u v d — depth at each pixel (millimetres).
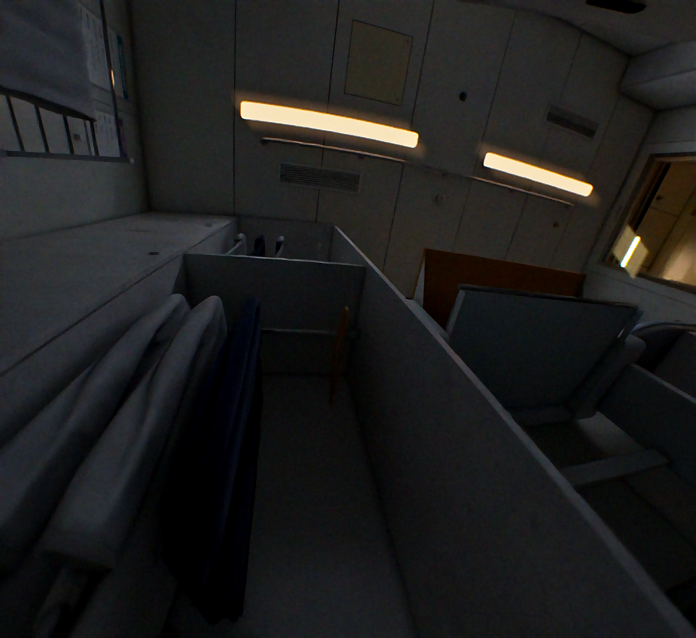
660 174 2015
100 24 990
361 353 1037
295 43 1348
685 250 2276
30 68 466
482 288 689
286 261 963
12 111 625
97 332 474
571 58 1548
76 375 421
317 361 1201
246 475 561
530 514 274
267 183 1699
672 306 1730
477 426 379
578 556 217
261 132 1548
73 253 700
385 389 766
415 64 1478
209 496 252
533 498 273
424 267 879
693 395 1088
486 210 2013
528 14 1402
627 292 2039
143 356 517
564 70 1581
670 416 785
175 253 825
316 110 1535
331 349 1181
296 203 1791
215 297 684
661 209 2253
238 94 1428
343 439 928
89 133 1038
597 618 193
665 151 1747
